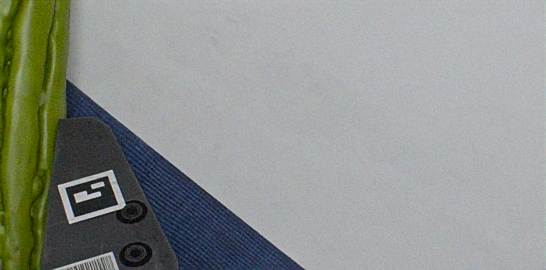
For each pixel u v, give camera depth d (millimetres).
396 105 326
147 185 333
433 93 325
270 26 329
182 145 333
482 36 323
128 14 333
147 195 333
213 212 331
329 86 328
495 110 324
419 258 327
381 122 327
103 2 334
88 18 334
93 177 288
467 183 325
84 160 294
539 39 322
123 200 281
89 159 294
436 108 325
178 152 333
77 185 286
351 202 329
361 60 327
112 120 333
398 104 326
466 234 326
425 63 325
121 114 334
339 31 327
